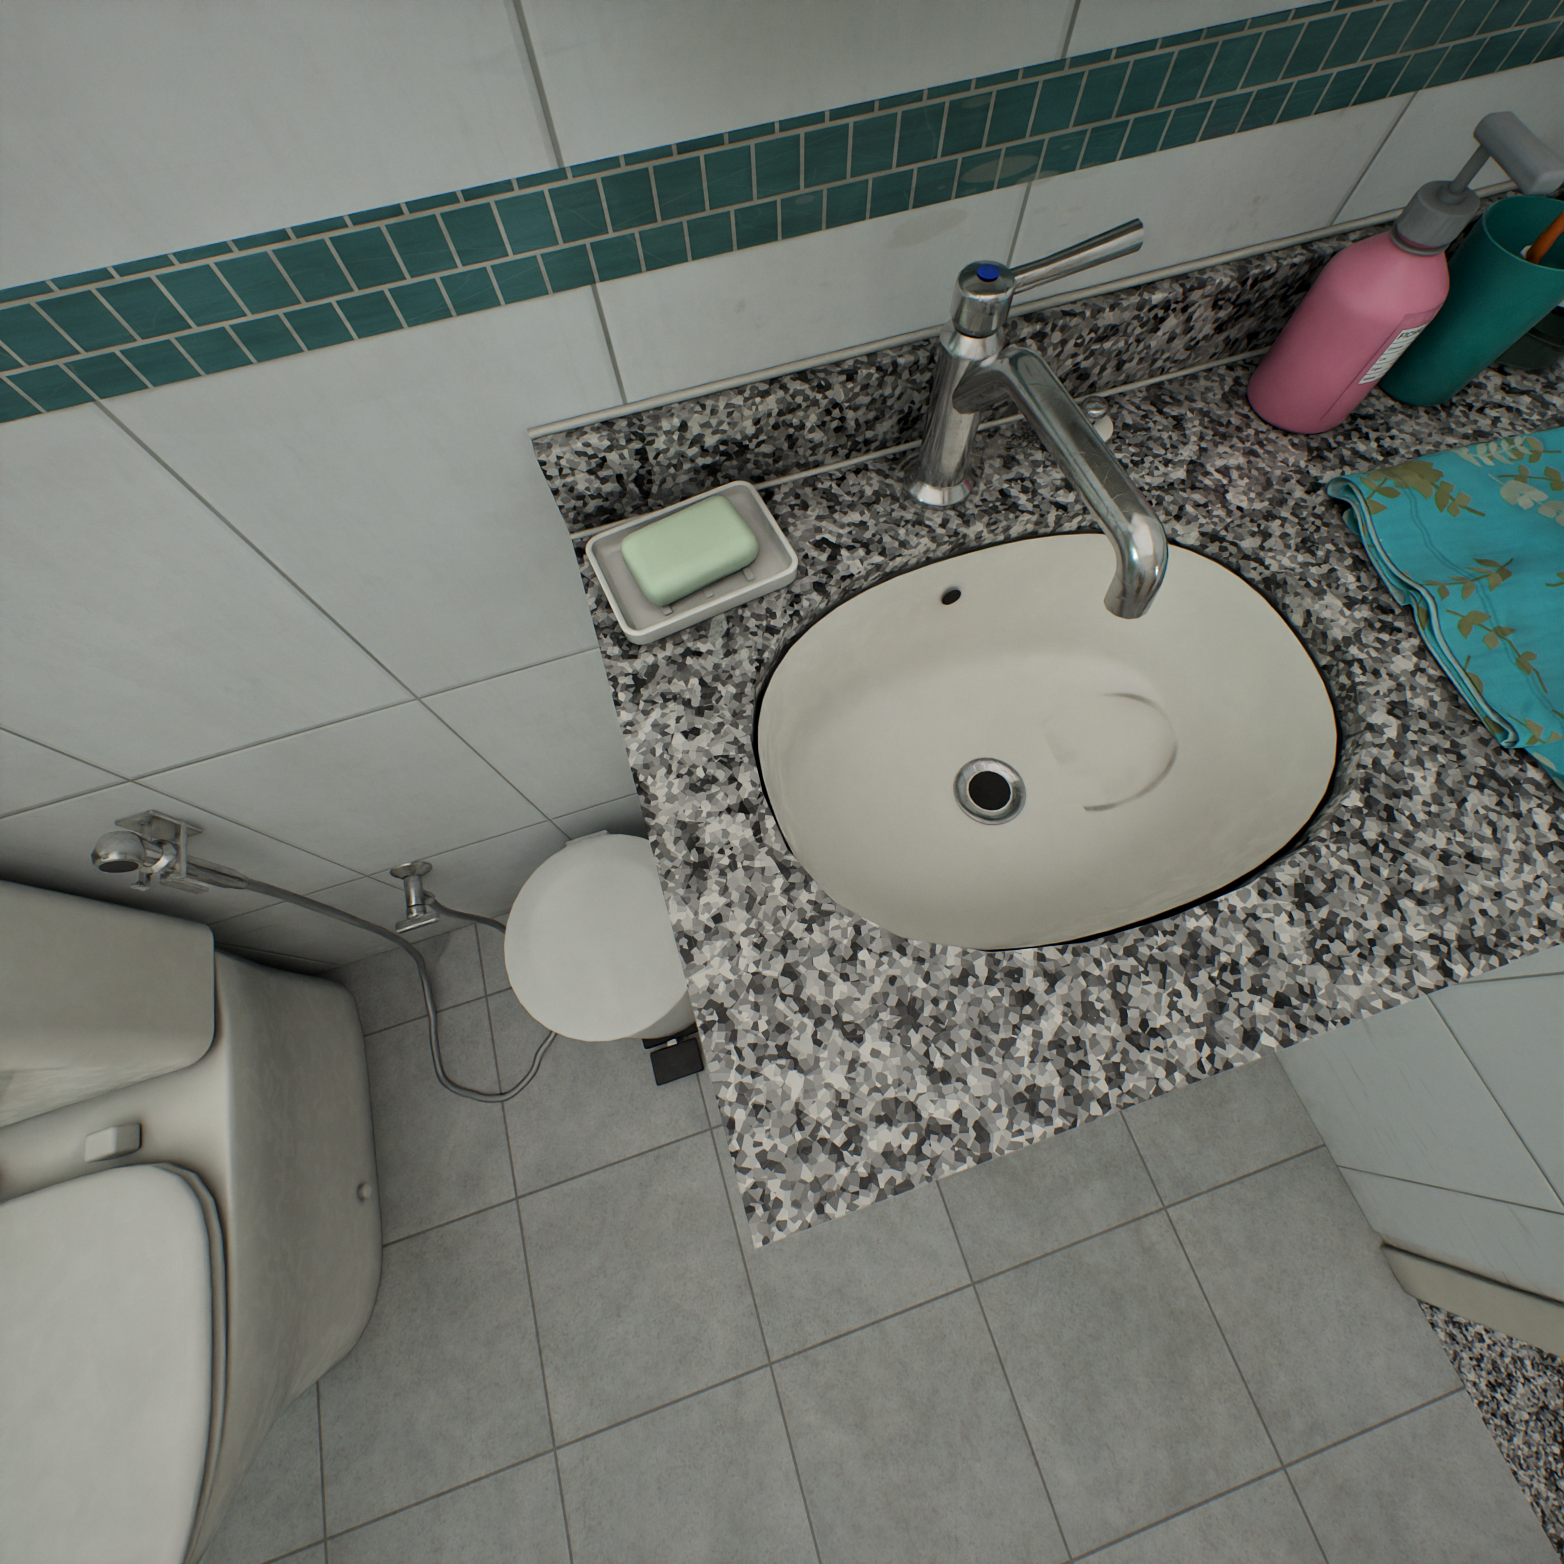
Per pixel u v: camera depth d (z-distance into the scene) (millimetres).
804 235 368
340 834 793
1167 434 499
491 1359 1002
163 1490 611
